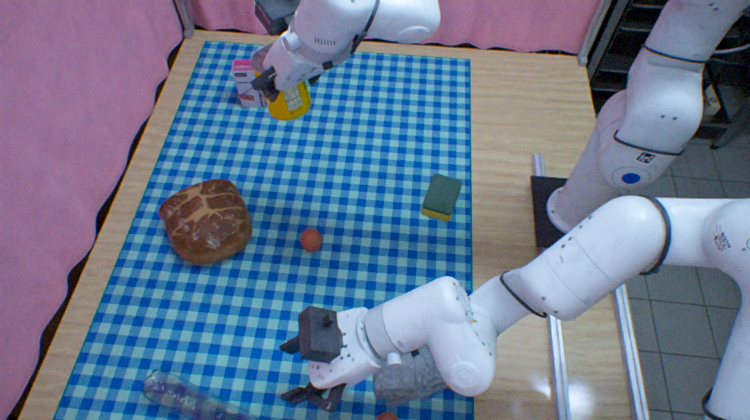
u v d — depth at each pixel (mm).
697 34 678
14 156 842
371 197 1148
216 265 1056
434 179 1135
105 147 1105
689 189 2257
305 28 616
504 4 1312
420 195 1152
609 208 594
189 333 979
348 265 1058
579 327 991
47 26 900
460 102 1306
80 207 1044
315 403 741
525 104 1305
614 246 578
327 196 1149
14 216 879
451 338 666
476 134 1250
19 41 842
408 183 1169
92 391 920
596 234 591
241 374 938
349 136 1243
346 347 728
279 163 1198
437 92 1324
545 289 619
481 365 663
